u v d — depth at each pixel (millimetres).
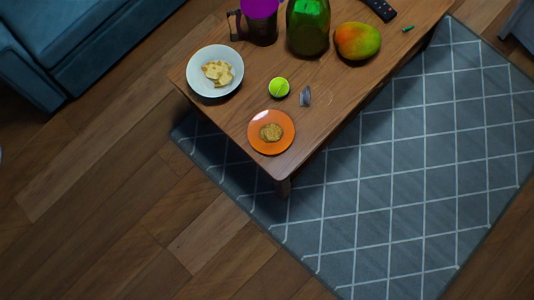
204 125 2039
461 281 1804
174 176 1986
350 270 1837
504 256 1822
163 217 1937
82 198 1976
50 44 1718
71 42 1791
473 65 2067
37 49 1705
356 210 1905
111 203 1964
